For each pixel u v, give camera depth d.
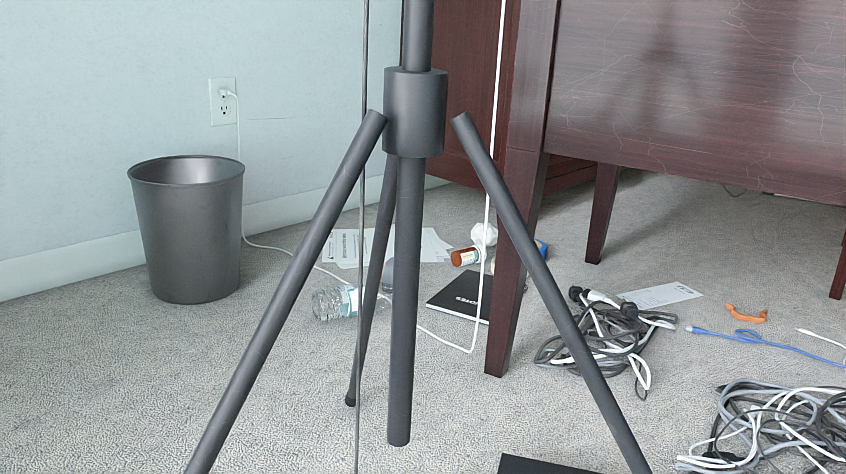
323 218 0.443
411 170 0.483
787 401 1.077
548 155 0.991
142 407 0.970
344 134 1.814
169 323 1.213
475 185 1.778
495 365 1.099
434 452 0.915
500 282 1.048
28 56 1.177
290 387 1.044
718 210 2.095
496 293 1.058
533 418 1.002
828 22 0.736
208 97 1.475
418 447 0.923
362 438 0.935
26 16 1.155
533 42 0.908
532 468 0.828
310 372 1.088
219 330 1.200
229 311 1.272
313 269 1.483
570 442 0.951
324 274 1.461
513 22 1.569
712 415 1.031
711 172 0.850
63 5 1.196
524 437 0.957
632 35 0.851
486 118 1.710
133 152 1.380
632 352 1.115
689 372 1.151
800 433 0.954
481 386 1.077
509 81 1.617
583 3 0.870
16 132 1.198
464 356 1.164
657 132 0.870
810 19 0.744
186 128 1.456
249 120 1.573
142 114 1.371
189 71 1.423
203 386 1.031
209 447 0.434
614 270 1.575
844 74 0.743
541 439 0.954
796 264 1.679
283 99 1.630
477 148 0.466
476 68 1.695
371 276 0.700
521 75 0.931
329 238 1.665
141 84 1.351
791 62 0.767
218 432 0.435
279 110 1.630
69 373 1.040
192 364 1.088
